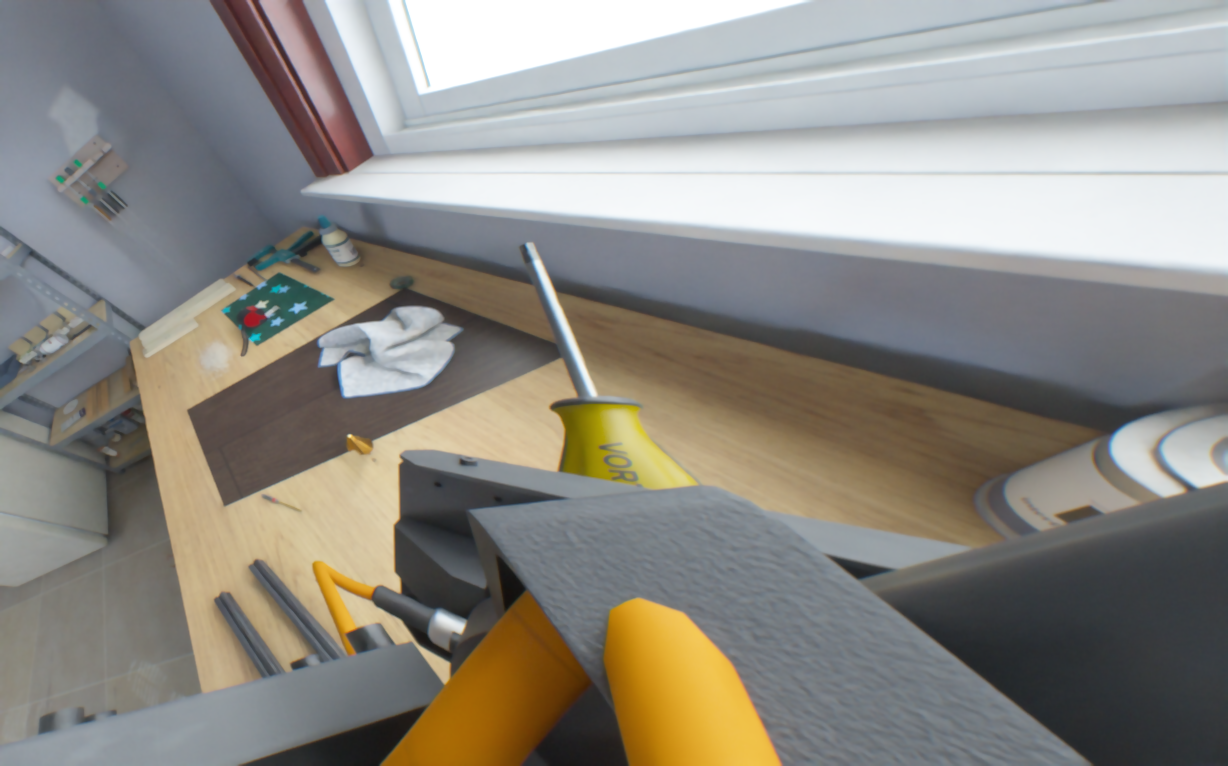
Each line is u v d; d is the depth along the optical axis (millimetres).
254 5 531
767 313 349
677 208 291
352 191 649
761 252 313
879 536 69
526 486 97
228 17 574
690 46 313
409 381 528
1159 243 158
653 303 435
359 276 768
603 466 129
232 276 1150
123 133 1195
